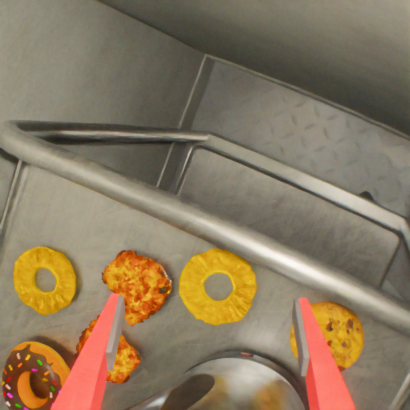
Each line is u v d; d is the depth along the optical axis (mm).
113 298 214
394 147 1231
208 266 590
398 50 311
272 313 580
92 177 502
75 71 817
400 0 205
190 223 477
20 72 700
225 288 594
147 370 649
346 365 550
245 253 465
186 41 1080
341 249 1143
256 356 585
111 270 621
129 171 1190
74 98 852
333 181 1306
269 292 576
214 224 470
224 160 1199
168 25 836
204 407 492
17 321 704
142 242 619
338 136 1278
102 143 1013
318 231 1154
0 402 743
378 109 833
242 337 598
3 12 613
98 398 181
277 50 616
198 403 499
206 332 612
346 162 1284
